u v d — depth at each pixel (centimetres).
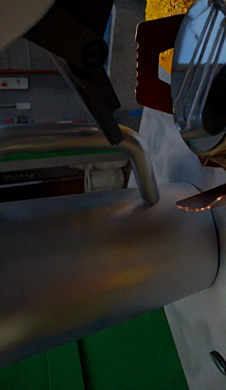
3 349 14.6
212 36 9.7
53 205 17.9
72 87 11.4
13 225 15.9
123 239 17.6
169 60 19.1
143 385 123.2
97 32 9.5
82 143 15.5
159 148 29.2
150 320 146.2
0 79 247.4
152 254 18.1
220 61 9.4
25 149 14.4
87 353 128.8
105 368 125.5
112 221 17.9
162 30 14.3
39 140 14.4
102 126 11.8
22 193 359.7
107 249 17.0
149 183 18.9
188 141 12.3
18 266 14.8
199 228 20.0
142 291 18.0
